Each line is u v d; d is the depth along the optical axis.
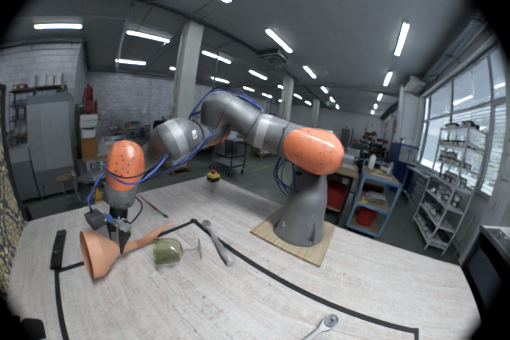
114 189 0.347
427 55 1.857
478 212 0.707
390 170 1.643
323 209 0.560
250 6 2.467
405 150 3.149
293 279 0.418
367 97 7.704
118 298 0.244
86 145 1.416
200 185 1.038
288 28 3.216
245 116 0.531
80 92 3.840
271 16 2.787
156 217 0.633
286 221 0.594
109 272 0.305
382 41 2.400
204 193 0.936
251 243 0.577
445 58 1.336
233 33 3.805
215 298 0.335
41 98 0.949
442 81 1.978
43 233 0.276
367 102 8.813
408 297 0.255
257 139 0.549
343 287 0.368
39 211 0.992
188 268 0.418
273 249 0.552
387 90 5.426
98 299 0.211
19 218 0.202
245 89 12.886
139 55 4.878
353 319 0.253
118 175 0.343
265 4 2.349
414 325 0.155
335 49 3.722
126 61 5.038
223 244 0.553
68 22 1.313
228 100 0.523
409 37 1.725
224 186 1.071
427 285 0.261
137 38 3.461
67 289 0.177
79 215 0.472
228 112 0.527
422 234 1.586
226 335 0.236
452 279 0.216
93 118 1.413
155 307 0.264
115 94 6.367
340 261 0.483
